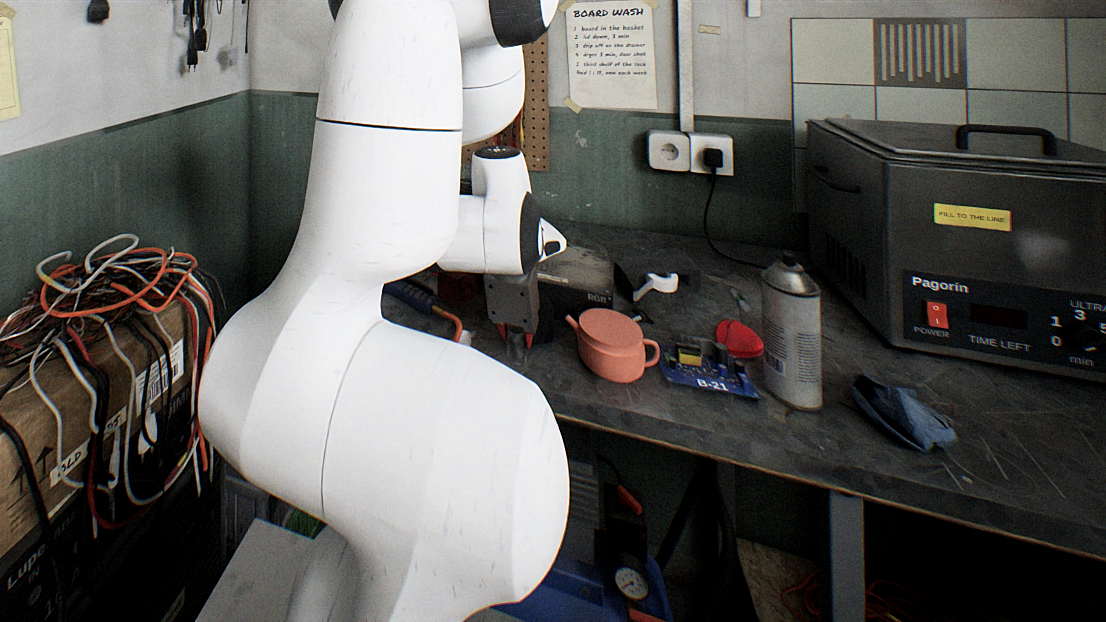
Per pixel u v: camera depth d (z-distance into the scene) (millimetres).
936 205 746
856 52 1059
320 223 316
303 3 1535
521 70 542
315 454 284
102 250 1090
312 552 337
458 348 319
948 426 593
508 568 241
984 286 725
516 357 755
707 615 813
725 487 1097
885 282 777
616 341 724
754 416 658
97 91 1085
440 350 314
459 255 623
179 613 862
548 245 735
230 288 1498
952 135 849
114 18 1128
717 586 809
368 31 333
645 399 688
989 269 725
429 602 255
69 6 1026
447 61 340
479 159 708
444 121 327
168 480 811
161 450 855
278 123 1562
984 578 984
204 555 922
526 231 611
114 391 773
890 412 627
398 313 886
